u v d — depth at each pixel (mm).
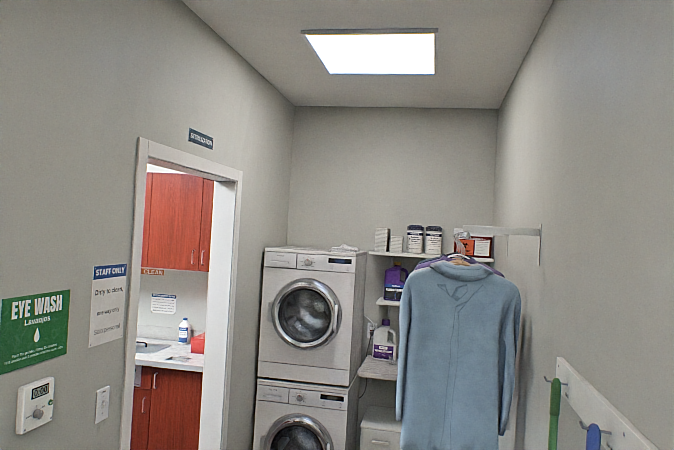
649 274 978
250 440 3416
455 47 2579
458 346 2196
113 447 1908
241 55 2889
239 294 3074
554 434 1428
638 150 1067
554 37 1956
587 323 1346
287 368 3366
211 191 3760
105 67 1742
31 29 1422
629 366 1050
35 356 1498
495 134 3734
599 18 1392
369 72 3008
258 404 3394
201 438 2934
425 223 3811
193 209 3782
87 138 1673
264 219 3447
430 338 2218
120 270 1886
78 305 1675
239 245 3030
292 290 3325
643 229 1019
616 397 1112
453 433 2167
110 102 1778
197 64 2389
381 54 2693
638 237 1041
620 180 1162
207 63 2490
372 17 2277
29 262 1461
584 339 1364
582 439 1333
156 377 3541
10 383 1419
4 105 1348
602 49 1350
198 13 2343
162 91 2104
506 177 3102
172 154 2189
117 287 1874
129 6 1854
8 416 1418
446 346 2206
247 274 3188
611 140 1239
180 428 3504
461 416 2154
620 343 1107
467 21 2261
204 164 2493
